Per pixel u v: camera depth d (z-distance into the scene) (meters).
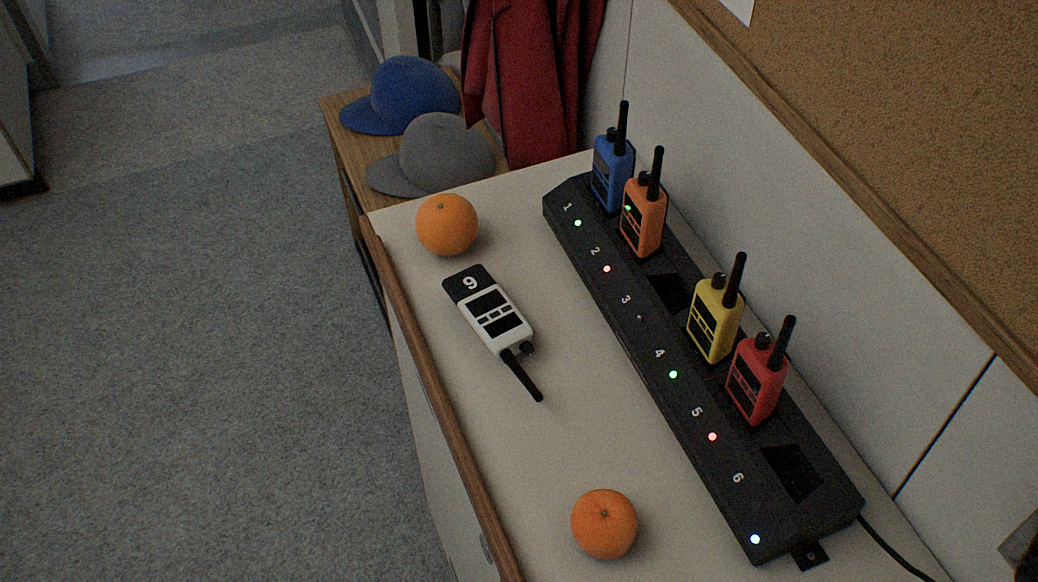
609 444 0.887
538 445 0.887
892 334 0.772
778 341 0.753
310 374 2.026
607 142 0.980
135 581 1.714
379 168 1.724
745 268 0.987
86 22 2.948
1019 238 0.593
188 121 2.612
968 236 0.637
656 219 0.935
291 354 2.062
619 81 1.155
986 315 0.637
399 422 1.942
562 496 0.851
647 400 0.921
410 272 1.037
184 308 2.153
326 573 1.722
